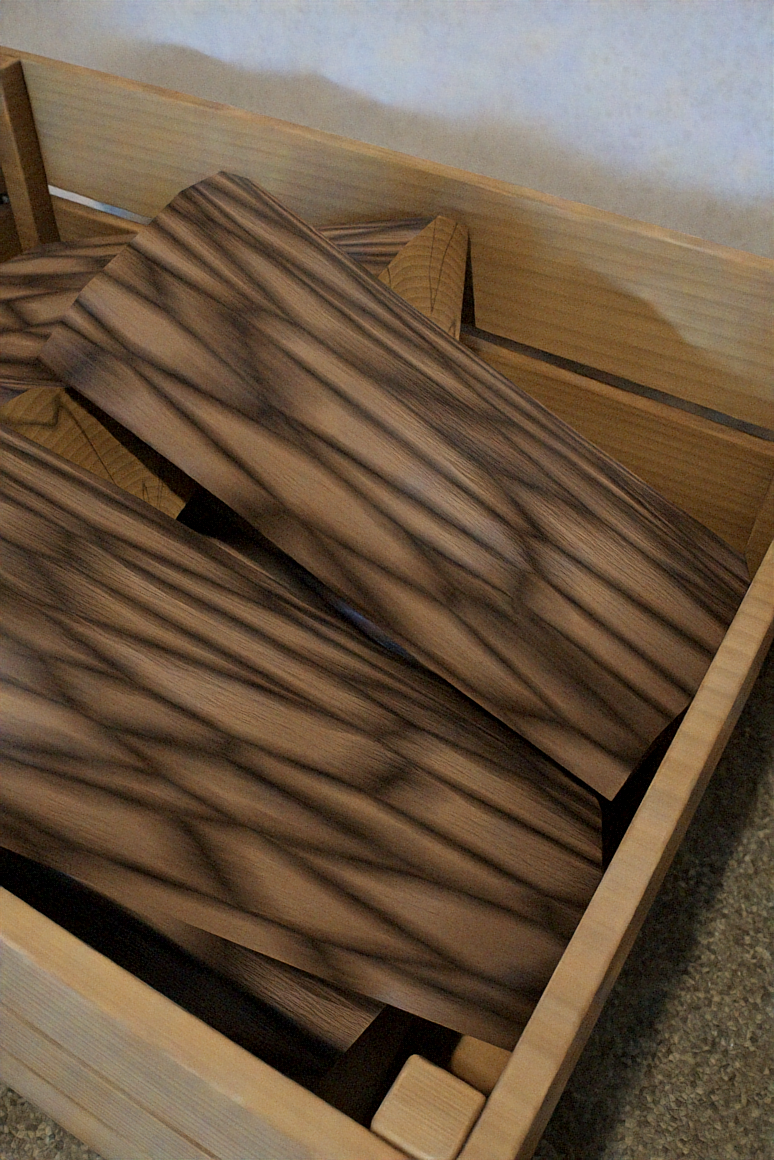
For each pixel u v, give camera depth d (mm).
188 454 401
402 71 606
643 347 533
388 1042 403
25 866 400
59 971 251
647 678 391
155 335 401
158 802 311
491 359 591
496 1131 228
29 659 300
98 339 402
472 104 596
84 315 402
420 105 614
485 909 358
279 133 567
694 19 504
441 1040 522
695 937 570
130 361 401
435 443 403
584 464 430
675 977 555
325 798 336
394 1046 417
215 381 400
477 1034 361
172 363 400
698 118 534
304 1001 365
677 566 412
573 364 676
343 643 381
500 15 554
